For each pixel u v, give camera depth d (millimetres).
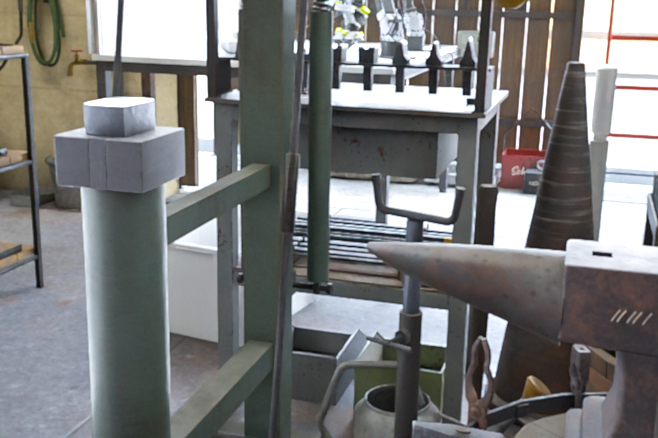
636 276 1079
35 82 4692
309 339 2777
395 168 2164
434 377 2319
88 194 1295
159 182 1300
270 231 1937
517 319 1154
